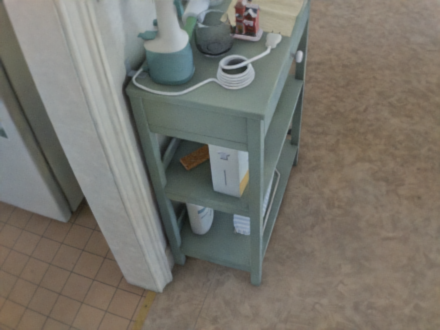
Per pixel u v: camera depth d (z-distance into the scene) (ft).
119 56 3.465
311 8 9.118
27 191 5.615
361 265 5.501
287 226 5.931
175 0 3.095
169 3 3.092
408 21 8.739
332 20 8.814
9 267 5.716
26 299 5.415
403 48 8.172
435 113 7.070
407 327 4.934
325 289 5.337
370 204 6.061
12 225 6.147
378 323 5.004
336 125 7.009
